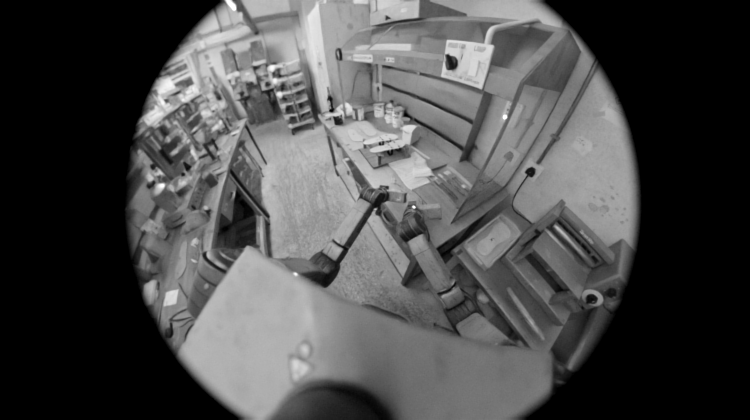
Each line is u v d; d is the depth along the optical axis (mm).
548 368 64
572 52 265
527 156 686
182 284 497
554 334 404
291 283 114
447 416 58
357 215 541
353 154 1068
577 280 375
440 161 1022
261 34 3084
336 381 72
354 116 1407
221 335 80
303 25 2275
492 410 56
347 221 538
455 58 339
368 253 1548
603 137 351
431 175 878
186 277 523
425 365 80
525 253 515
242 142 1890
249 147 3005
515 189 815
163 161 824
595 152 397
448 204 786
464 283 1108
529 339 415
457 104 826
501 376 69
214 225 733
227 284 107
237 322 89
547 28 228
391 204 786
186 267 555
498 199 809
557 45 218
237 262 121
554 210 463
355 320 99
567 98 417
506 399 58
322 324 96
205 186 926
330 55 1275
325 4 916
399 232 469
